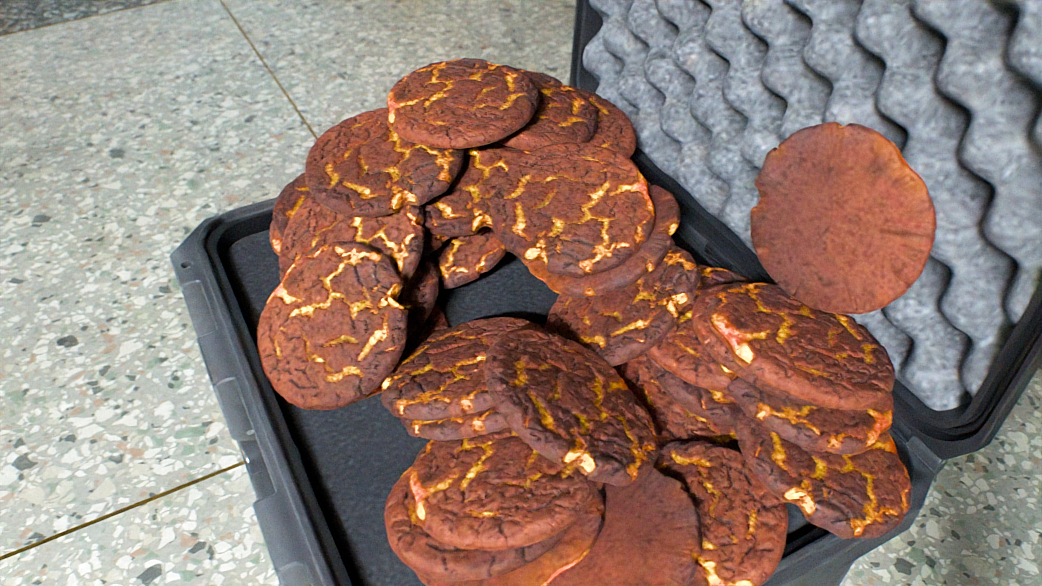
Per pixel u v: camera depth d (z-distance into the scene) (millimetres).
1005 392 392
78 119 944
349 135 532
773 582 398
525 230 494
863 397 391
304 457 475
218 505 576
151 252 773
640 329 457
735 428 419
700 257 569
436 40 1097
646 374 479
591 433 395
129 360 674
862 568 548
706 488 412
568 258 482
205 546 553
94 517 567
